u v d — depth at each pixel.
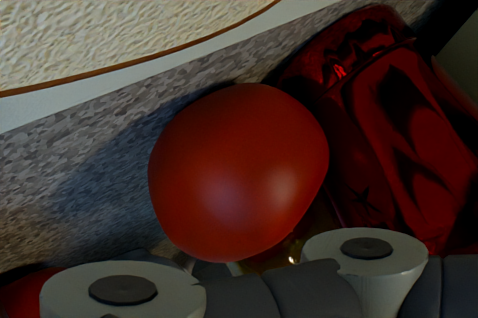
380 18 0.299
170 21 0.168
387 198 0.268
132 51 0.170
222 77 0.283
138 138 0.288
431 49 0.376
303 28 0.288
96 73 0.169
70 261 0.386
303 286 0.112
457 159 0.262
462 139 0.266
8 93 0.155
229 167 0.247
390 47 0.291
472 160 0.261
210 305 0.107
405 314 0.113
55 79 0.161
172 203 0.258
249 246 0.251
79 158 0.273
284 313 0.109
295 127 0.260
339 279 0.114
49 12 0.139
